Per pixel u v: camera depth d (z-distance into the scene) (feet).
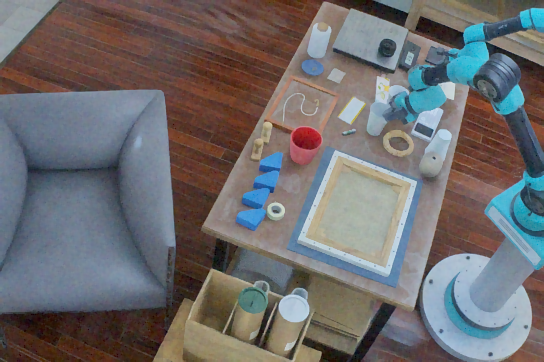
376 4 13.974
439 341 9.422
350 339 8.449
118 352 8.709
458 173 11.484
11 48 11.688
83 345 8.679
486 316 9.330
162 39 12.343
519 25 7.654
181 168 10.654
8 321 8.678
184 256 9.736
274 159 7.627
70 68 11.585
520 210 7.253
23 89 11.144
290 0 13.591
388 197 7.655
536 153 6.571
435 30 13.776
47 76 11.398
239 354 6.804
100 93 8.125
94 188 8.217
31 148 8.013
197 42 12.423
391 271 7.098
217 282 7.164
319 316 8.452
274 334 6.395
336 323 8.428
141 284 7.742
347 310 8.544
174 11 12.868
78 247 7.698
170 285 7.675
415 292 7.002
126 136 8.237
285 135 8.007
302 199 7.495
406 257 7.247
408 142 8.228
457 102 8.830
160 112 8.076
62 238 7.714
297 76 8.631
